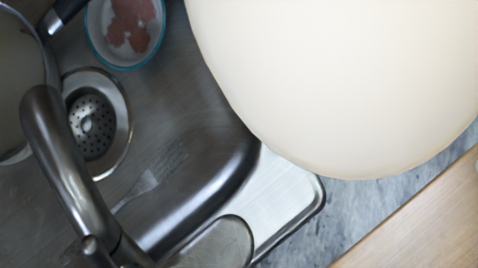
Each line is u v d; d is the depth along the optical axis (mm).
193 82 1795
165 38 1798
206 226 1620
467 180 1319
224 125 1791
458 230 1317
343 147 460
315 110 425
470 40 421
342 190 1625
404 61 406
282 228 1620
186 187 1790
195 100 1795
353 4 384
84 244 1385
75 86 1796
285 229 1619
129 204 1792
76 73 1796
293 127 451
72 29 1800
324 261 1622
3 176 1792
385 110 425
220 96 1792
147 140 1795
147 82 1797
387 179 1625
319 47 395
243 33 410
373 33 389
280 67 411
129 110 1796
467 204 1318
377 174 518
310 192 1622
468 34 418
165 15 1749
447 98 443
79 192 1441
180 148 1794
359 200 1624
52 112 1455
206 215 1768
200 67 1794
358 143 455
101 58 1749
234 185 1775
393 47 398
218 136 1792
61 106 1469
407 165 517
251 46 412
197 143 1793
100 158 1793
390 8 386
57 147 1442
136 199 1792
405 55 403
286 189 1622
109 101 1797
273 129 470
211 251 1611
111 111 1818
